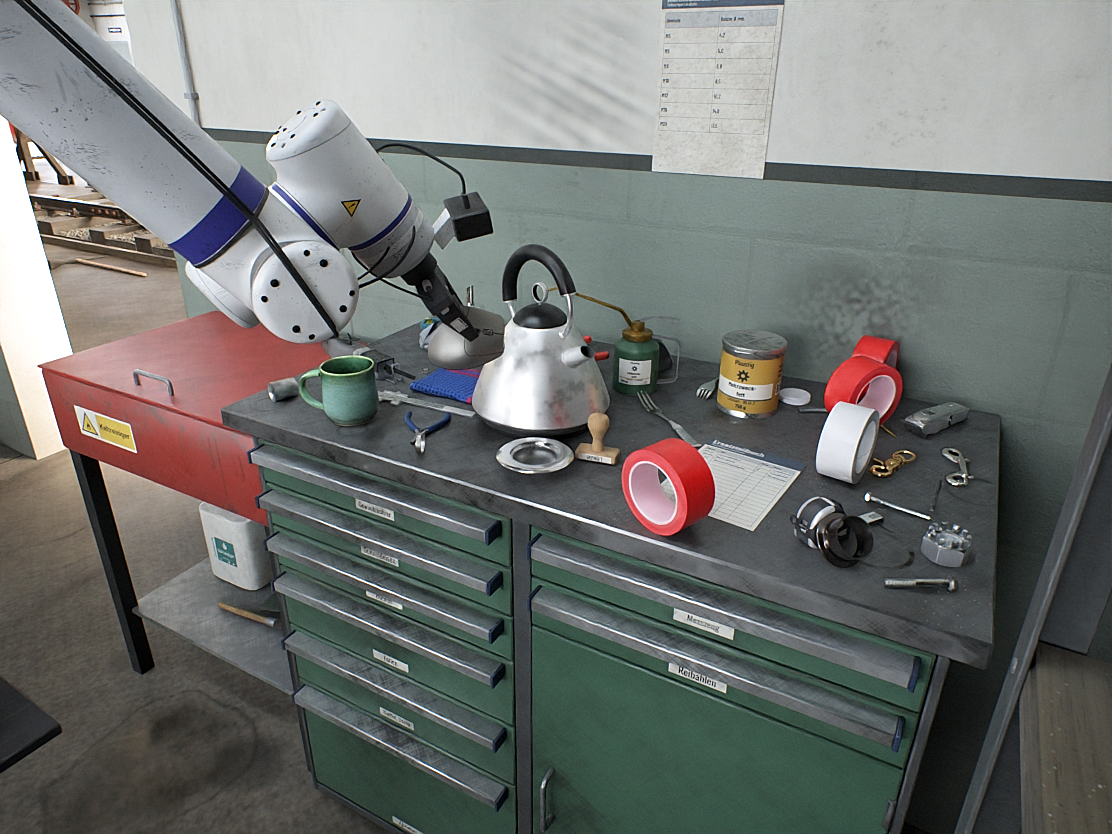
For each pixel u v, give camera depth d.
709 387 1.335
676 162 1.394
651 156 1.416
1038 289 1.188
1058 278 1.170
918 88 1.170
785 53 1.243
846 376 1.175
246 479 1.459
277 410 1.273
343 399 1.187
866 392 1.268
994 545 0.920
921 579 0.841
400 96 1.643
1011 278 1.200
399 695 1.322
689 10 1.290
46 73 0.556
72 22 0.571
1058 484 1.275
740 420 1.241
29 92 0.558
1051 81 1.089
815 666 0.911
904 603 0.821
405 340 1.596
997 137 1.143
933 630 0.788
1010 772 0.528
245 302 0.711
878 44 1.175
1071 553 0.456
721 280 1.435
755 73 1.274
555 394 1.136
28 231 2.978
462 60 1.538
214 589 2.070
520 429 1.145
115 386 1.595
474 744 1.317
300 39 1.721
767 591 0.871
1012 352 1.237
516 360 1.143
